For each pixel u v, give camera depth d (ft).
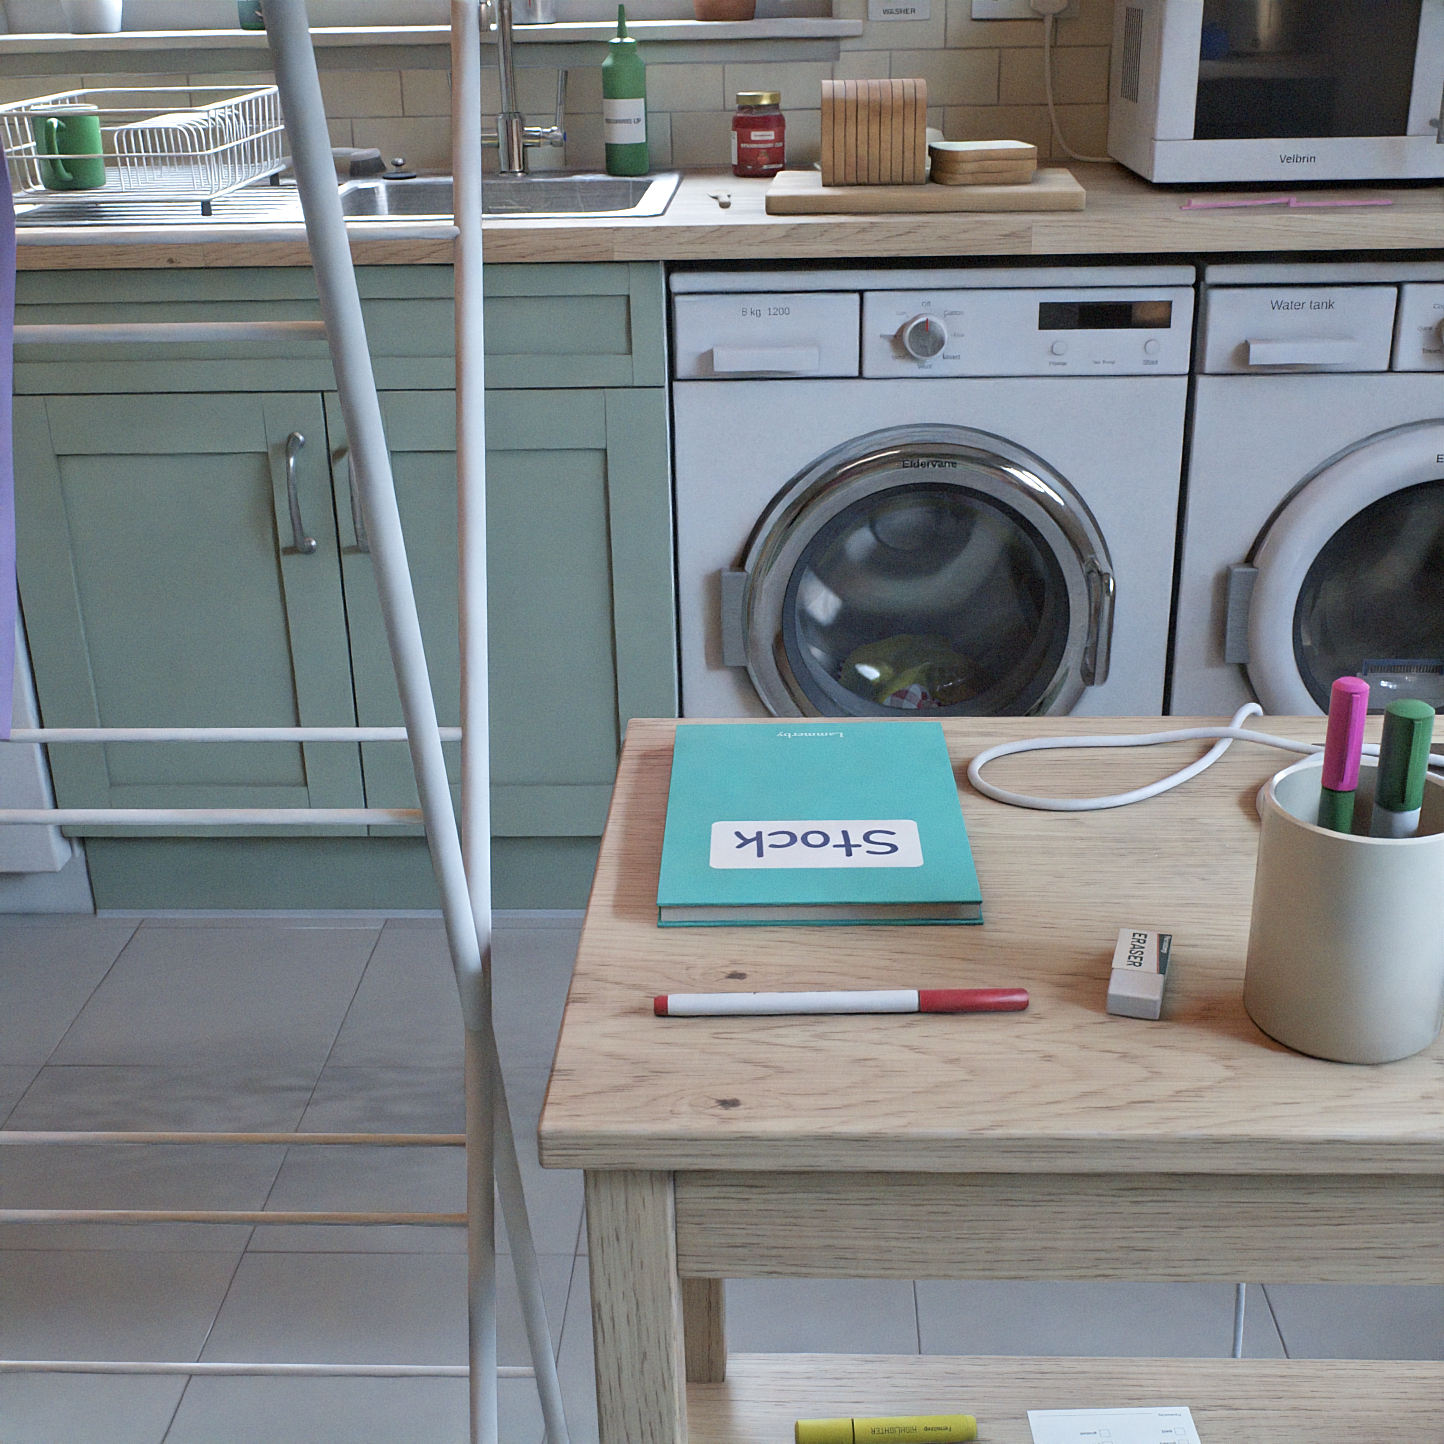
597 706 7.457
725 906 2.804
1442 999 2.432
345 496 7.130
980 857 3.004
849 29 8.119
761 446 7.088
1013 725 3.517
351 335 2.150
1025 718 3.548
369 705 7.467
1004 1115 2.334
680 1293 2.571
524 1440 5.199
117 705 7.540
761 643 7.236
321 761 7.572
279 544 7.217
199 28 8.753
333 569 7.248
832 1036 2.514
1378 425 6.962
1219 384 6.926
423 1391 5.387
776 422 7.050
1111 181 7.592
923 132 6.891
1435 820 2.467
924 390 6.979
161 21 8.748
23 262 6.765
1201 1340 5.517
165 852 8.007
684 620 7.375
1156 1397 3.948
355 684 7.434
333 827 7.688
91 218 7.263
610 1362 2.530
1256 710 3.508
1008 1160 2.317
